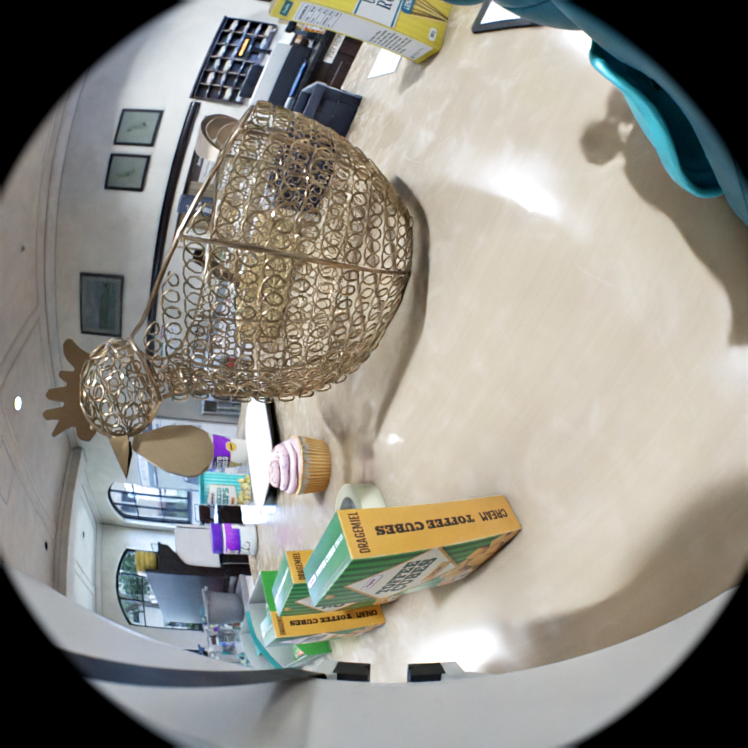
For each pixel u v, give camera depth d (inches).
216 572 68.13
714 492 3.27
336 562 5.24
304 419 18.31
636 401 4.74
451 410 8.79
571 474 5.68
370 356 12.73
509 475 6.96
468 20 8.64
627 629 3.86
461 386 8.56
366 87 16.69
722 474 3.21
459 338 8.79
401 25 9.29
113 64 76.94
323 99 16.36
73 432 180.21
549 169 6.40
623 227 4.97
